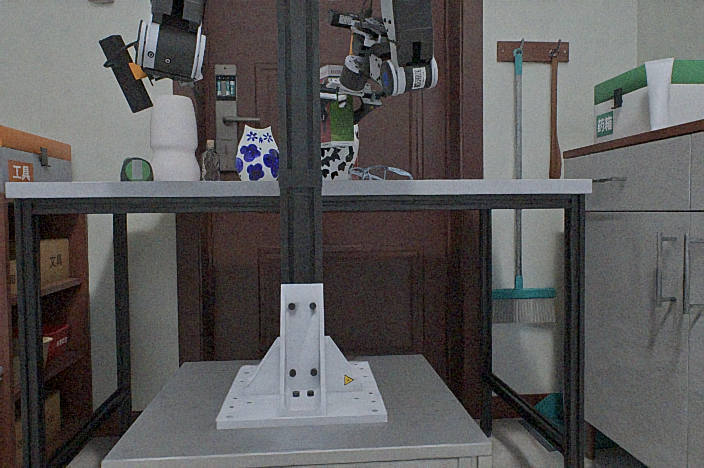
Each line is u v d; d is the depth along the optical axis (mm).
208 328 1982
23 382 1091
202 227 1896
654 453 1239
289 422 705
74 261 1792
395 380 889
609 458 1643
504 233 1956
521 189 1175
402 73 892
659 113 1282
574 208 1199
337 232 2073
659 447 1221
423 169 2094
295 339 789
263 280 2051
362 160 2068
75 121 1813
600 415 1466
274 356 795
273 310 2058
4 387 1324
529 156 1954
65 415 1806
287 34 790
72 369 1803
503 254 1959
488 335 1793
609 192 1406
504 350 1971
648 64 1308
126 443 657
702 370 1084
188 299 1854
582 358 1214
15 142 1413
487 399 1806
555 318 1930
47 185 1073
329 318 2078
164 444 653
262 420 702
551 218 1970
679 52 1753
